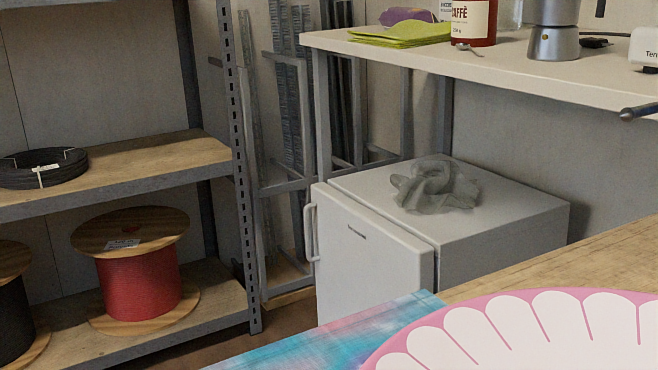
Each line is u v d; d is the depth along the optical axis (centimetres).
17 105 168.2
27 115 170.2
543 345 25.8
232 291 188.3
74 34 170.0
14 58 164.4
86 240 167.7
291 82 207.9
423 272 122.9
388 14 146.9
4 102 166.4
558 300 27.8
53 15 166.0
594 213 145.2
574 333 26.3
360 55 130.4
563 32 97.5
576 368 24.8
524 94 156.7
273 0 194.9
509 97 161.6
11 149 170.8
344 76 213.7
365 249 140.0
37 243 182.1
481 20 115.6
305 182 187.5
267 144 210.5
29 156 160.8
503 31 138.6
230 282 193.6
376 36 129.4
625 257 36.1
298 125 202.6
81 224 178.4
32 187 146.4
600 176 141.5
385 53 121.9
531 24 148.8
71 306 184.3
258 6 194.0
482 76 98.8
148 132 188.6
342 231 148.5
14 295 156.3
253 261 174.3
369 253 138.7
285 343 29.4
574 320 26.9
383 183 157.2
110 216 183.2
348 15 209.9
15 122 169.3
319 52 154.4
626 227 40.0
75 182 149.9
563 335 26.3
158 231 171.2
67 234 185.7
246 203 167.4
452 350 25.3
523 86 91.5
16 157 158.4
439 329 26.1
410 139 206.3
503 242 132.4
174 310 177.6
